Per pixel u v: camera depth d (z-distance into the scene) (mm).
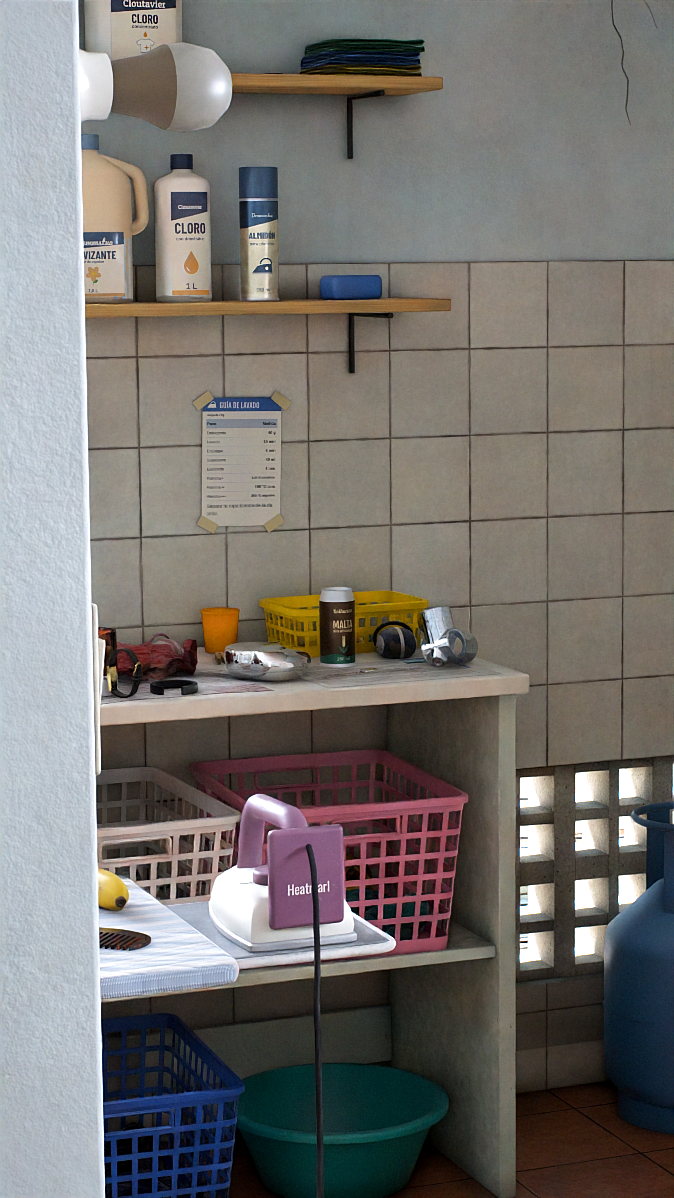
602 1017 4699
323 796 4444
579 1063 4693
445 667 4076
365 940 2442
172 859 3865
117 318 4208
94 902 1639
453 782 4208
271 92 4221
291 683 3941
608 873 4696
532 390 4495
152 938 2388
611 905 4705
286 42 4260
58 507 1598
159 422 4255
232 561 4331
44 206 1572
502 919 4071
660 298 4564
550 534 4541
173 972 2284
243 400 4301
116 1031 4289
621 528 4591
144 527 4268
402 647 4151
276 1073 4353
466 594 4496
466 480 4470
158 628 4298
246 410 4305
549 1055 4668
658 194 4542
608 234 4516
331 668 4078
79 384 1593
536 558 4537
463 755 4163
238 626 4350
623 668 4627
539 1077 4666
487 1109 4155
